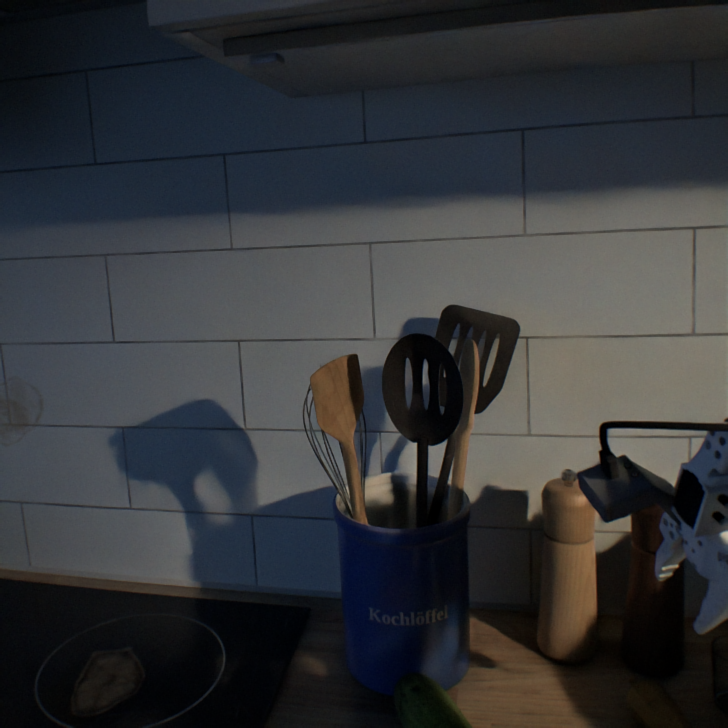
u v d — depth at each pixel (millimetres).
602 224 656
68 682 642
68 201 784
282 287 739
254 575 797
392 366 560
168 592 804
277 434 765
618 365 671
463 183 681
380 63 552
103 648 694
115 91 752
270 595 786
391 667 604
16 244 808
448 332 670
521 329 688
